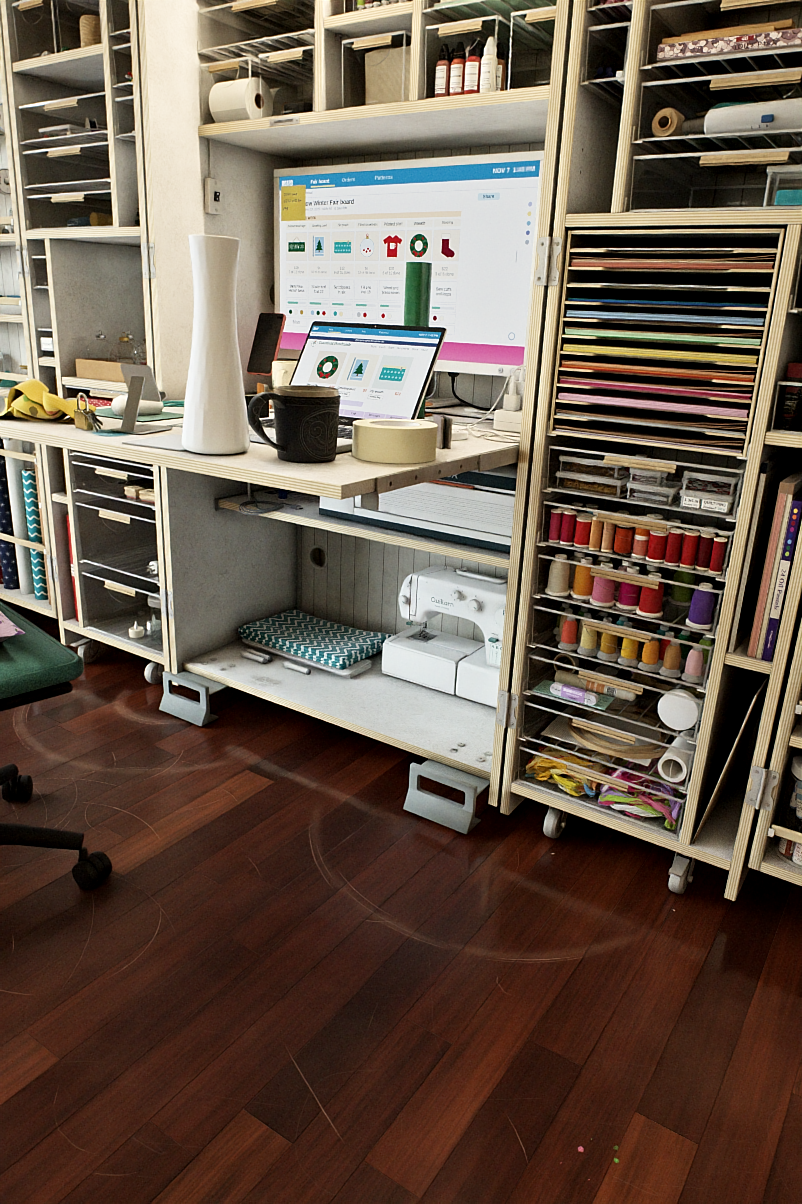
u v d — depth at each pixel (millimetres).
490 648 1940
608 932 1405
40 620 2661
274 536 2331
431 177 1768
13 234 2051
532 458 1455
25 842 1422
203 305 1179
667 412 1447
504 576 2064
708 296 1467
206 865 1531
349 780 1830
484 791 1810
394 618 2290
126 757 1883
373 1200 960
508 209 1694
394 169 1810
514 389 1613
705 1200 974
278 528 2338
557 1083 1120
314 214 1953
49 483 2230
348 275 1944
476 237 1747
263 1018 1205
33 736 1955
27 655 1270
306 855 1572
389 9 1512
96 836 1600
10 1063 1113
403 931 1389
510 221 1698
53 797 1719
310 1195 963
